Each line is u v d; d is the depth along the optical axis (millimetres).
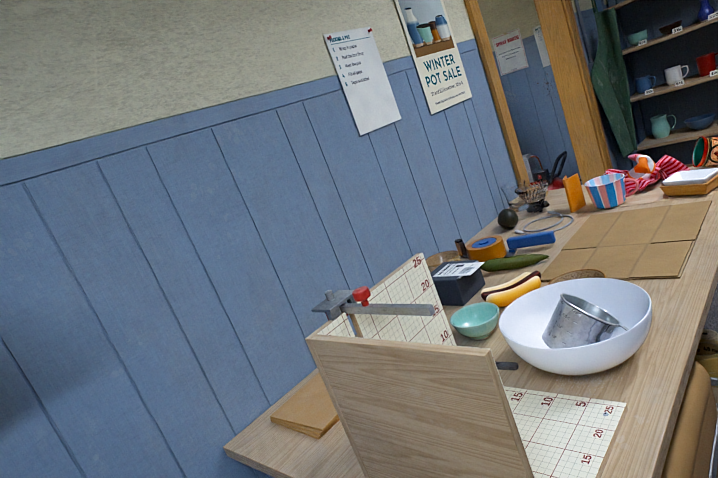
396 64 1495
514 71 3520
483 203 1779
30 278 785
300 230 1174
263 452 911
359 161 1341
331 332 653
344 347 584
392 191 1428
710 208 1224
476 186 1756
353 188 1315
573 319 755
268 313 1090
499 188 1870
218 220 1025
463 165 1709
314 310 679
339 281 1247
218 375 994
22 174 791
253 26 1136
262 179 1112
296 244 1162
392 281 749
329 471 792
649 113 3093
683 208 1265
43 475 777
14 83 798
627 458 611
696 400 845
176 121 982
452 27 1737
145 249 916
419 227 1503
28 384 774
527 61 3436
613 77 2700
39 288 793
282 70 1183
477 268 1192
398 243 1426
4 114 784
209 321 991
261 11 1156
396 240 1420
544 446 662
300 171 1195
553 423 697
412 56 1556
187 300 963
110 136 891
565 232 1425
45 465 780
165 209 950
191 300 969
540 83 3442
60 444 794
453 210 1641
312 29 1265
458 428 510
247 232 1071
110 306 865
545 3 2528
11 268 770
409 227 1468
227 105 1067
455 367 474
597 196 1474
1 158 776
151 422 895
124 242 891
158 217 939
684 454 758
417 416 548
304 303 1162
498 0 3388
